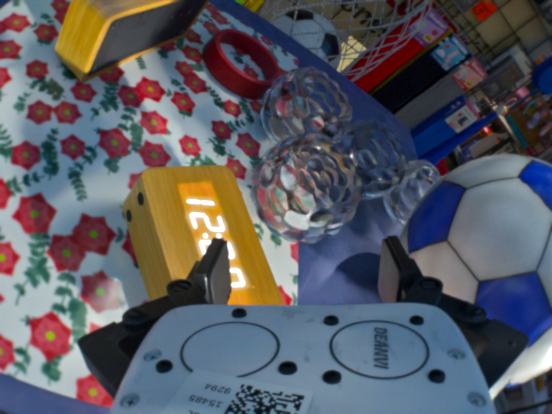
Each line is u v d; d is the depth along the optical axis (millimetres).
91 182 228
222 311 114
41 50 242
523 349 99
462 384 73
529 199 219
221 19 431
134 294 213
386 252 168
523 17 790
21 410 135
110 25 221
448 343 90
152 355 92
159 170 220
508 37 855
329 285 331
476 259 228
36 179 202
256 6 1999
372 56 782
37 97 225
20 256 175
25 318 161
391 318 104
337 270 347
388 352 87
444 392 71
